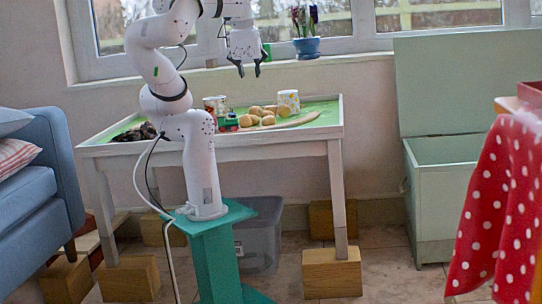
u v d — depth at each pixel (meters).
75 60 2.473
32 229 1.614
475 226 1.099
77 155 1.779
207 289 1.608
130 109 2.377
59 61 2.361
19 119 1.605
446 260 1.877
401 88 2.140
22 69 2.395
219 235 1.569
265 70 2.254
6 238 1.489
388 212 2.333
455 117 2.136
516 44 2.032
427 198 1.825
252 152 1.723
